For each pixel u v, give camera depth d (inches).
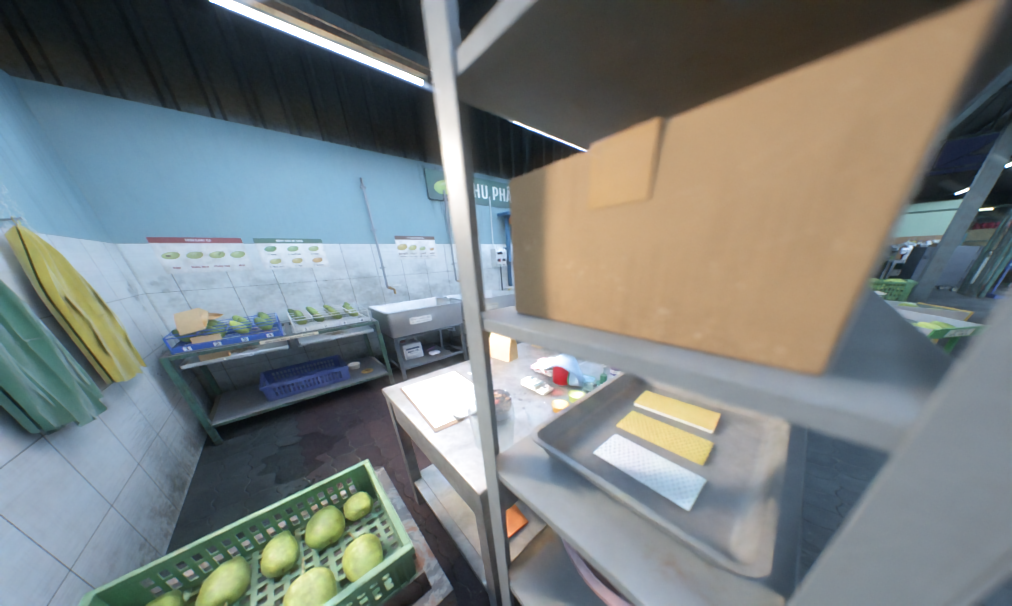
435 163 103.71
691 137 6.07
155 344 59.77
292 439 63.55
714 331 6.84
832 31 7.64
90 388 33.51
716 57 8.51
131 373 41.56
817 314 5.38
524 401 32.55
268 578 24.42
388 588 22.82
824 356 5.49
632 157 7.04
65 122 52.77
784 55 8.53
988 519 3.81
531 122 12.23
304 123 76.61
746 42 7.93
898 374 5.70
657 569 11.14
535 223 10.44
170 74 60.19
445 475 27.08
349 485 31.61
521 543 33.16
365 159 86.93
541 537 25.30
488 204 121.34
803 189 5.03
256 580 24.30
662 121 6.52
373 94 85.42
